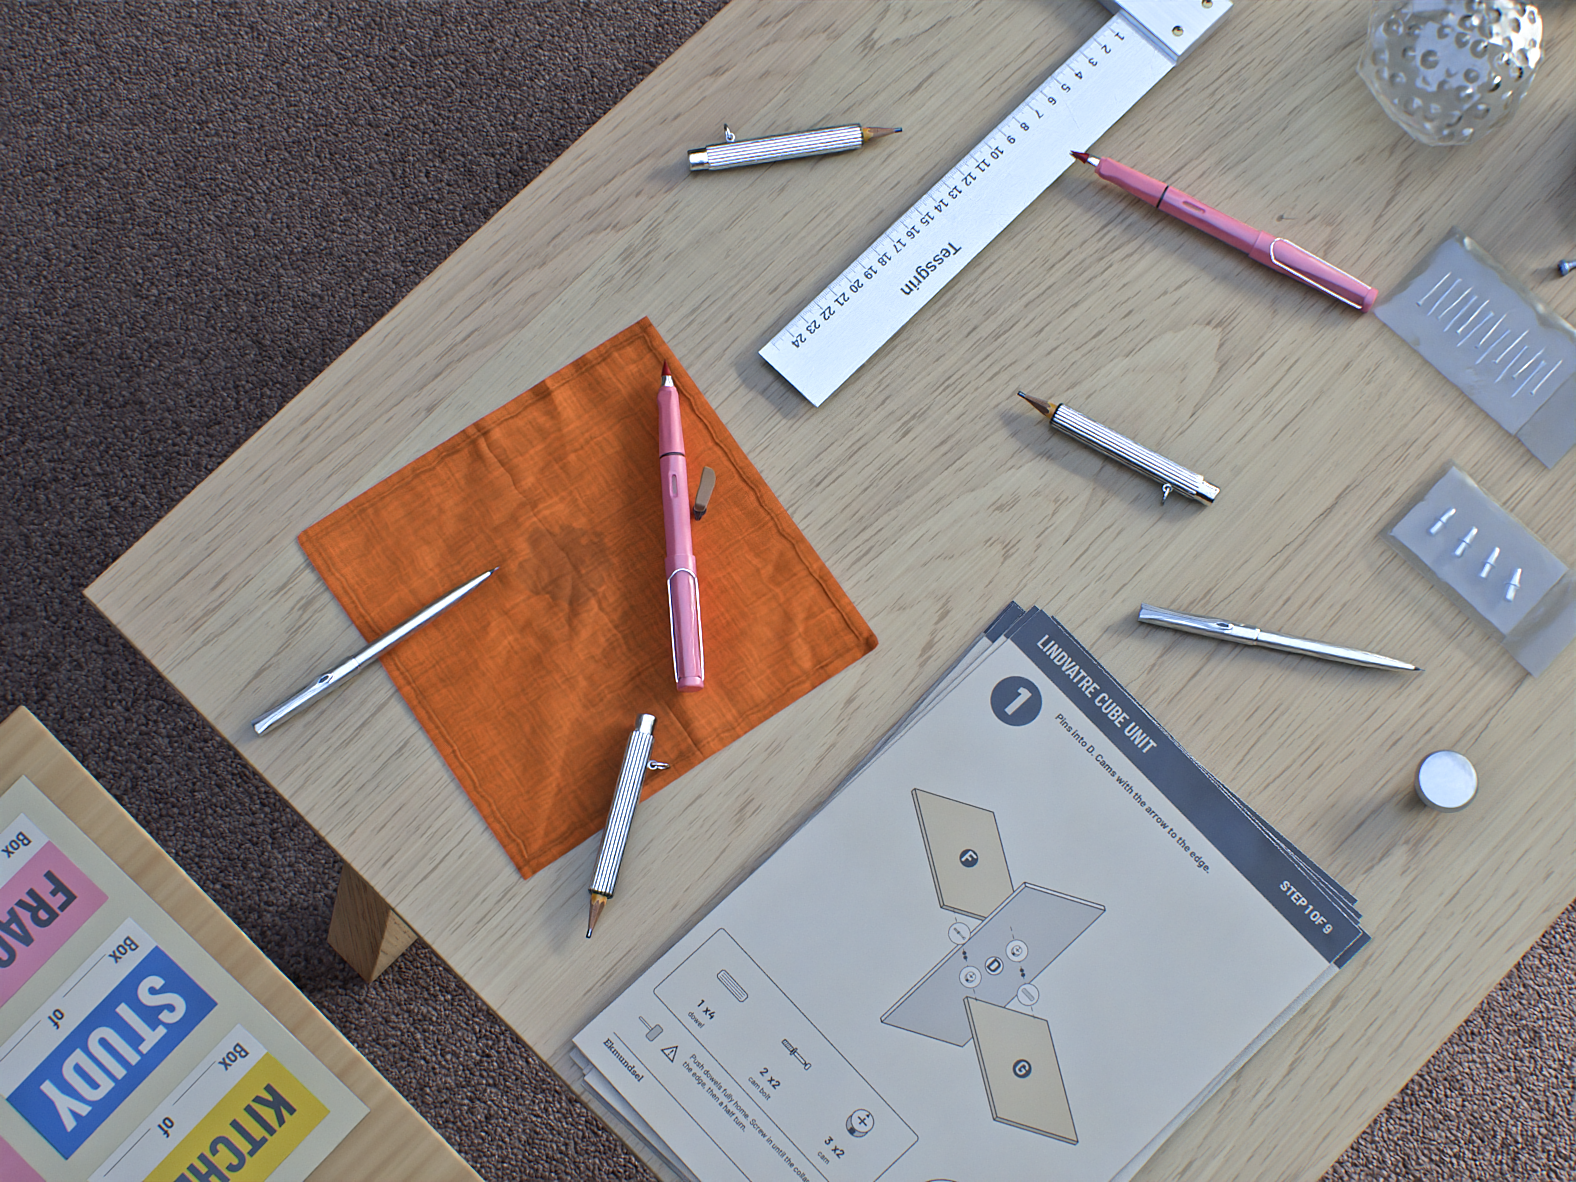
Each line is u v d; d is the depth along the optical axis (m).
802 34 1.398
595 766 1.295
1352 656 1.305
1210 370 1.351
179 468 2.005
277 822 1.936
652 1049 1.253
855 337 1.346
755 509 1.329
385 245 2.052
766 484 1.332
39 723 1.216
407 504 1.329
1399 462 1.340
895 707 1.305
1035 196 1.367
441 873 1.282
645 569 1.321
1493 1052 1.900
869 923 1.269
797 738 1.300
